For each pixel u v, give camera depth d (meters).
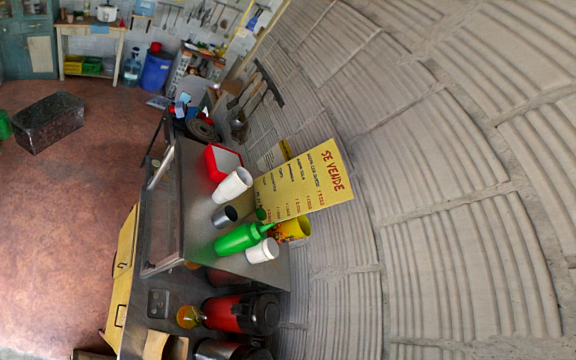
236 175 0.338
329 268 0.318
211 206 0.456
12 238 1.756
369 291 0.200
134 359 0.747
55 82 2.059
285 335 0.461
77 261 1.703
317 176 0.242
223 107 0.819
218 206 0.456
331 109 0.231
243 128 0.680
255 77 0.496
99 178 1.799
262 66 0.433
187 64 1.382
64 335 1.632
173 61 1.588
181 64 1.443
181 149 0.484
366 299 0.206
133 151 1.832
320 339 0.321
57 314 1.656
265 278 0.423
